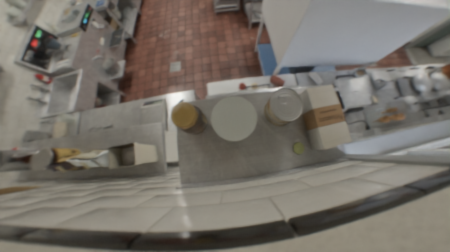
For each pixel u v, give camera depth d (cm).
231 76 231.6
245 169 35.6
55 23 147.4
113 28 224.9
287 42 109.7
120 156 52.8
